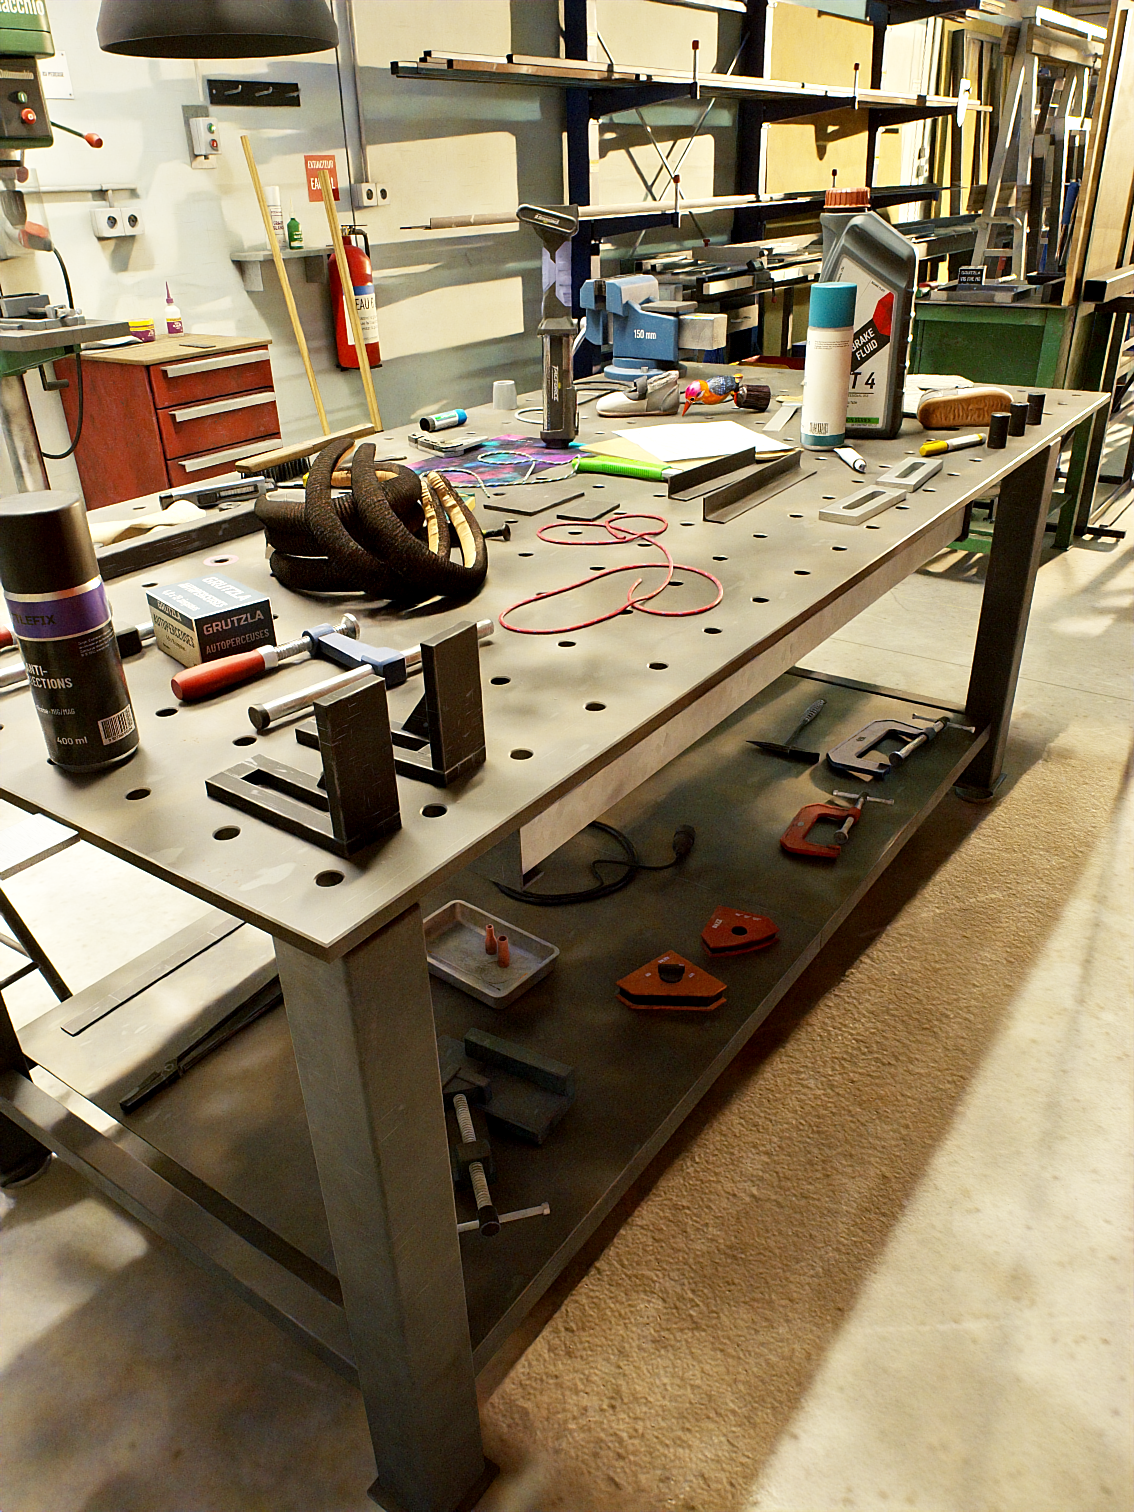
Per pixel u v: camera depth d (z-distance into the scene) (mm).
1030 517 2083
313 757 840
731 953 1637
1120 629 3251
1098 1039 1743
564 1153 1316
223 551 1322
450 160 4446
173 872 708
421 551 1082
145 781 815
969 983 1872
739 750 2212
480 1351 1108
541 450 1749
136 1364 1309
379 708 698
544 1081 1370
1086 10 9736
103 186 3303
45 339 2600
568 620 1081
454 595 1136
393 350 4464
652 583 1170
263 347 3378
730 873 1827
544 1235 1214
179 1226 1243
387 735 711
